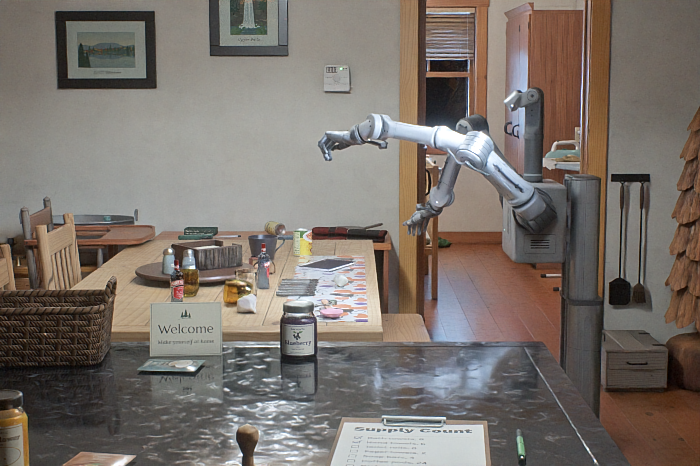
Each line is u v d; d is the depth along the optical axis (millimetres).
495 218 10287
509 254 3650
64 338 2157
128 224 5582
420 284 6075
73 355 2166
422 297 6084
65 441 1728
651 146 5806
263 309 3568
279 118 5793
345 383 2055
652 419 5002
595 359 3654
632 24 5728
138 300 3715
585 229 3612
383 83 5769
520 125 9131
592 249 3621
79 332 2156
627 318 5922
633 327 5928
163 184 5838
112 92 5778
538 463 1628
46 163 5826
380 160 5819
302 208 5852
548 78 8734
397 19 5728
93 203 5852
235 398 1960
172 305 2281
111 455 1640
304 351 2225
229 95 5779
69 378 2091
